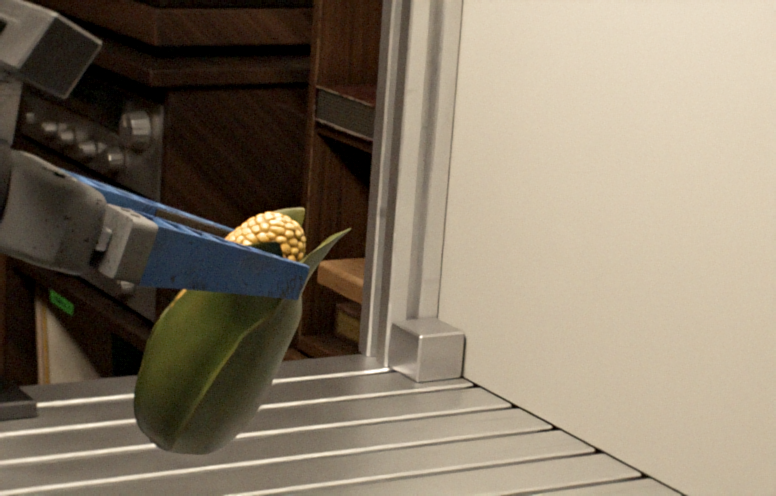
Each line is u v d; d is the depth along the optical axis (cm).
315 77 254.2
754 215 118.9
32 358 308.6
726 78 120.2
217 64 255.9
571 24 133.0
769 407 119.0
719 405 122.9
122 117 260.1
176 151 254.0
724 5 119.9
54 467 124.2
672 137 124.9
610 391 132.1
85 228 89.9
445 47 143.9
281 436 132.3
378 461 128.8
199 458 127.3
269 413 136.6
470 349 146.1
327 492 122.9
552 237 136.5
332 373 146.1
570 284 135.1
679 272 125.2
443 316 148.9
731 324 121.4
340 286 181.9
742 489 121.6
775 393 118.5
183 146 254.3
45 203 89.9
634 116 128.0
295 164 262.6
